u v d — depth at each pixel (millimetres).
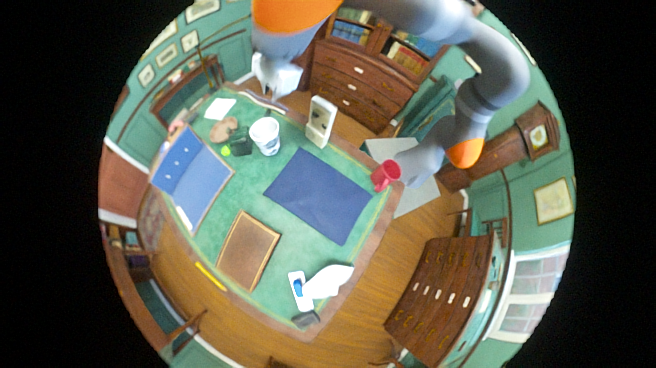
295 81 195
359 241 463
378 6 59
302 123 534
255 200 416
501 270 552
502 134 668
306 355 759
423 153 542
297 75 182
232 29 459
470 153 321
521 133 373
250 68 1333
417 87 860
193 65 433
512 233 664
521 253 427
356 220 472
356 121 1602
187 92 683
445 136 402
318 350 812
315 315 339
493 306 423
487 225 1140
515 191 778
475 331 321
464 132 288
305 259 408
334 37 775
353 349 877
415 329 665
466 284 585
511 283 392
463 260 731
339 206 461
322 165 490
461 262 761
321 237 438
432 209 1548
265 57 125
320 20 82
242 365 451
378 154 717
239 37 667
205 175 375
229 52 775
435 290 819
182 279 640
